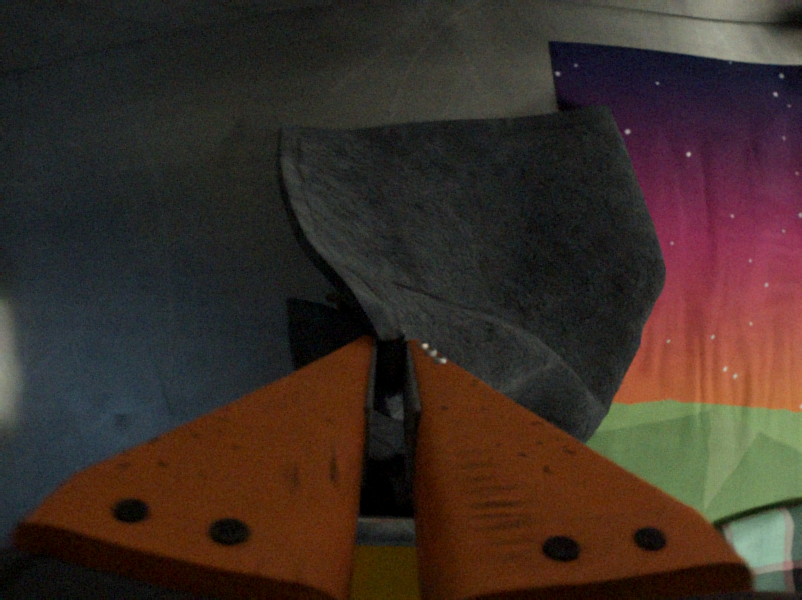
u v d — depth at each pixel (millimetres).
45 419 279
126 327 273
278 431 75
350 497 61
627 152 230
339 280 148
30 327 280
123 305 273
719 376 241
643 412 245
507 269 232
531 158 240
